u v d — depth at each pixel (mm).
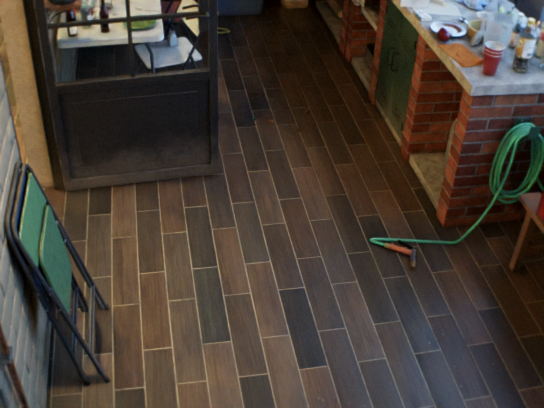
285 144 4364
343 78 5096
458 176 3561
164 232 3659
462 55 3442
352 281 3421
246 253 3555
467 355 3061
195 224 3720
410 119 4117
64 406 2763
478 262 3558
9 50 3379
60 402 2778
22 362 2396
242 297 3308
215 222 3740
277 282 3397
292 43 5539
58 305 2546
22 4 3247
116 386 2860
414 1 3971
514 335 3161
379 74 4613
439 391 2899
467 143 3436
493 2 4003
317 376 2950
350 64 5284
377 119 4651
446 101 4038
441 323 3213
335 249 3603
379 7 4471
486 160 3525
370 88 4826
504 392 2897
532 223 3310
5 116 2476
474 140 3430
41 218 2638
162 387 2870
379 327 3185
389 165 4226
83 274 3009
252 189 3984
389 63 4397
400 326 3193
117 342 3052
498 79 3258
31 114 3625
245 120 4574
